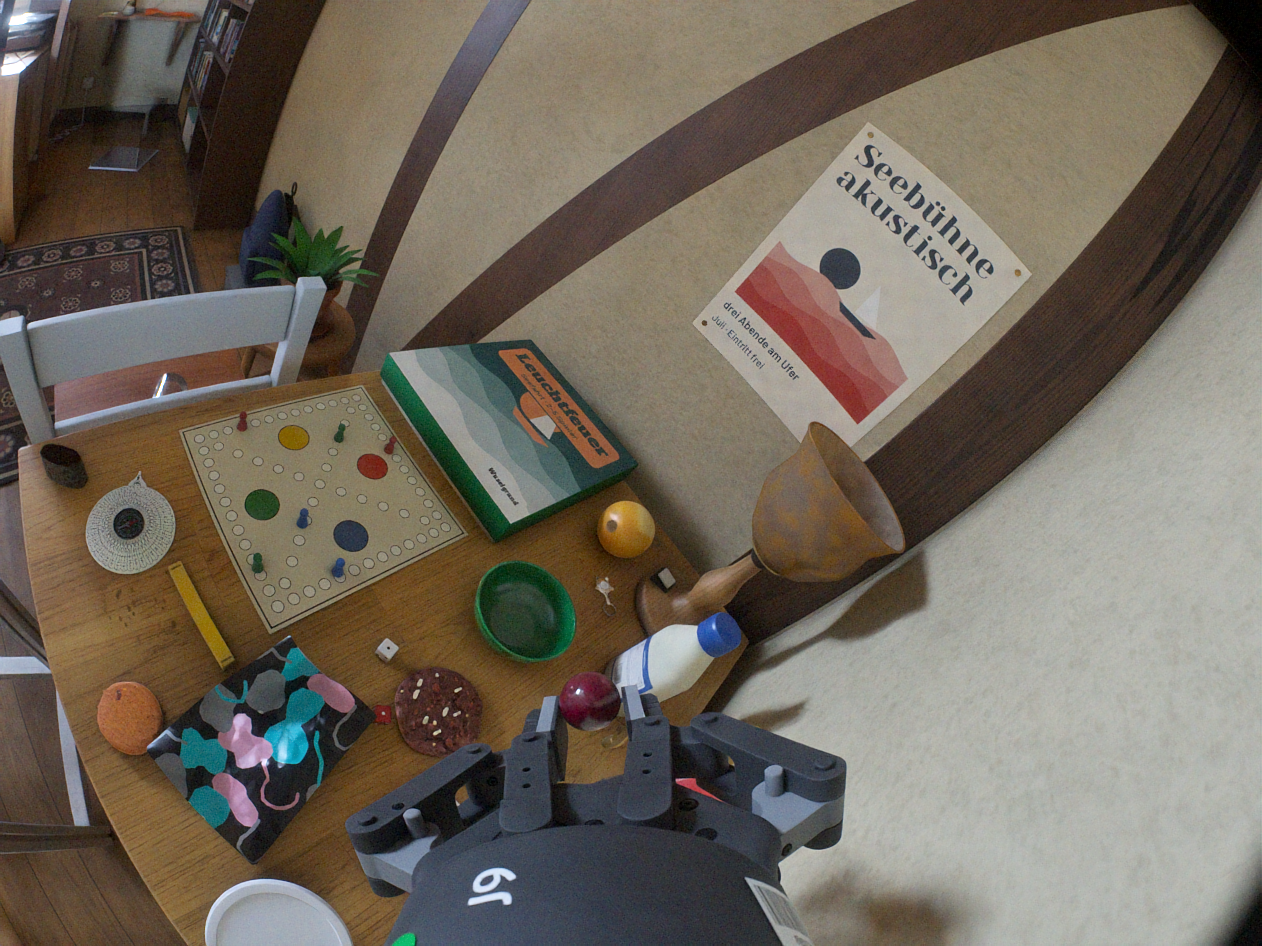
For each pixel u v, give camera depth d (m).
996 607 0.303
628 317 0.770
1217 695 0.058
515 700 0.468
